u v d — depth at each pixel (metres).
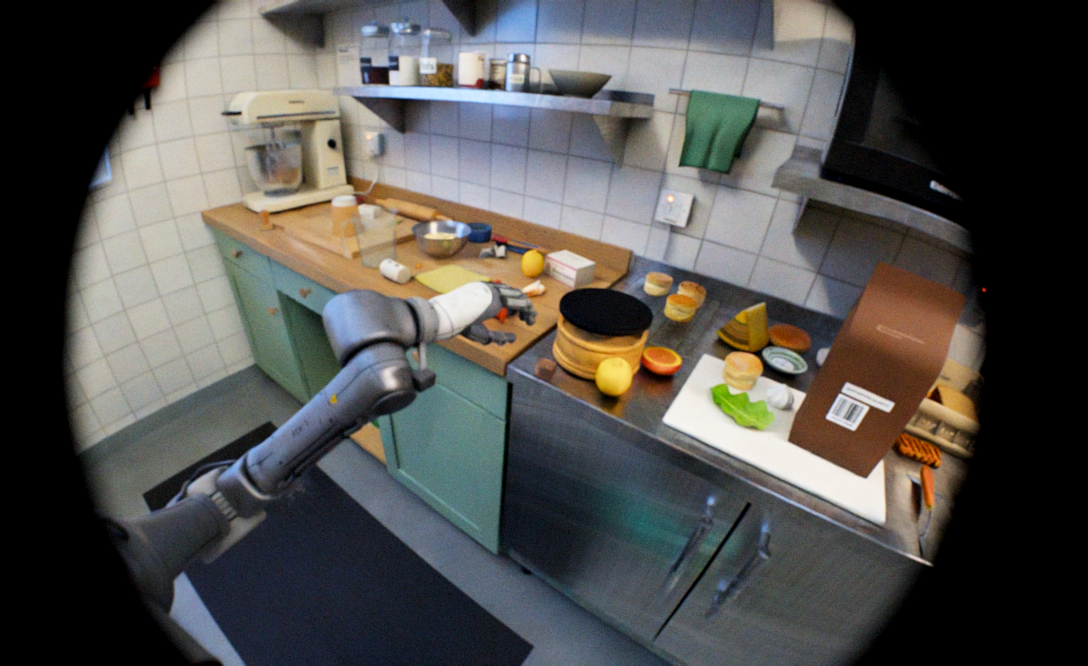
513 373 0.780
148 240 1.399
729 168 0.919
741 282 1.063
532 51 1.118
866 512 0.517
